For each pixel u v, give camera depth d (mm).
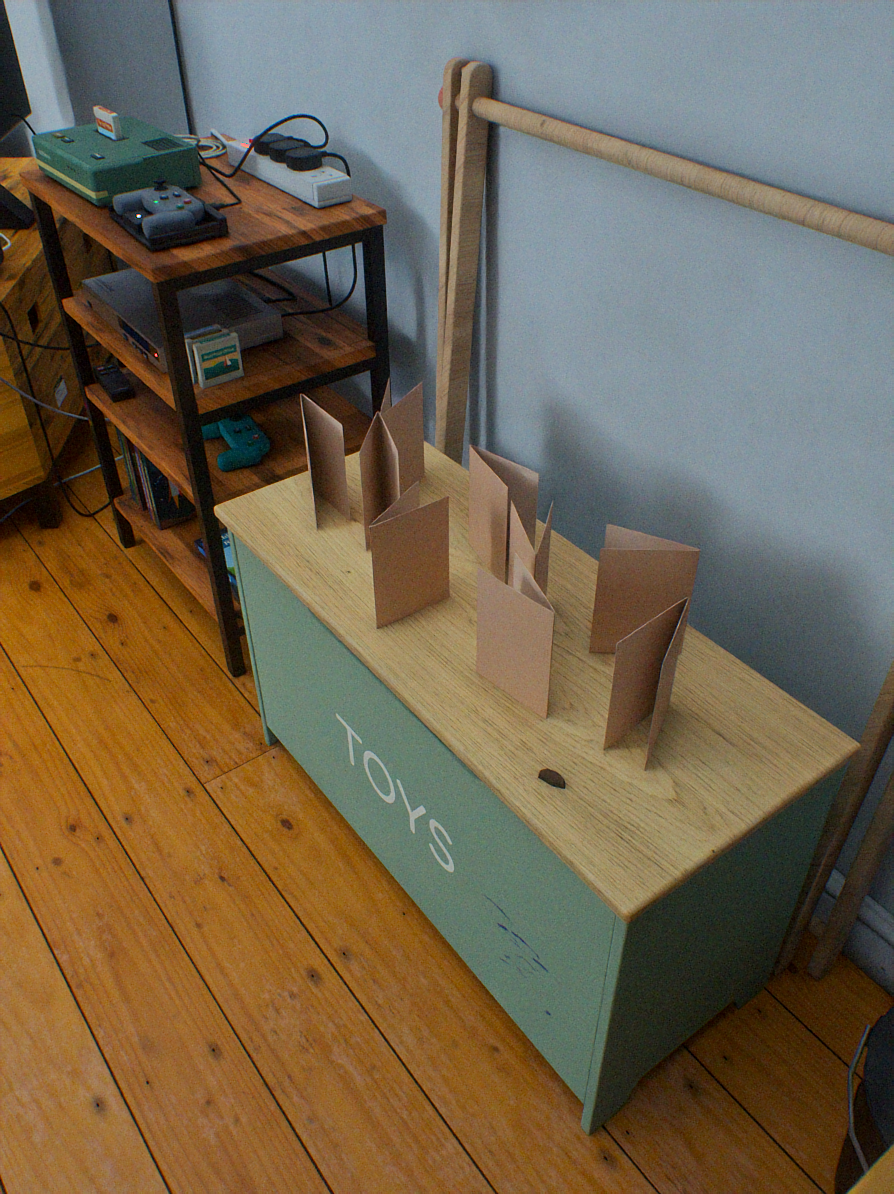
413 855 1333
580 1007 1088
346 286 1813
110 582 2052
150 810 1599
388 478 1323
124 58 2213
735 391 1176
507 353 1503
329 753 1455
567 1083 1204
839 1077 1262
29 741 1716
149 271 1349
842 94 935
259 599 1441
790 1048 1291
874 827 1168
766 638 1293
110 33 2222
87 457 2428
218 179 1620
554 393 1450
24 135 3019
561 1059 1190
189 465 1555
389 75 1474
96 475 2366
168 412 1816
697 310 1175
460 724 1077
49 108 2742
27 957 1402
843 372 1049
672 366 1242
